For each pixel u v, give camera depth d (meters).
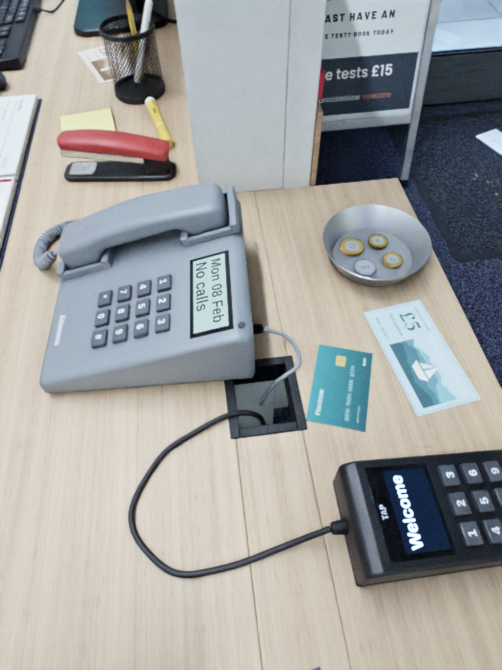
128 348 0.418
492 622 0.335
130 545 0.369
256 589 0.350
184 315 0.421
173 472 0.402
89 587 0.353
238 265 0.439
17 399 0.445
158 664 0.325
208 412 0.434
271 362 0.461
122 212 0.466
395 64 1.481
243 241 0.466
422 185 1.765
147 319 0.426
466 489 0.352
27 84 0.785
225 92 0.505
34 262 0.534
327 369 0.457
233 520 0.378
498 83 2.034
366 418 0.427
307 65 0.493
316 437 0.418
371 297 0.509
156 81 0.777
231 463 0.405
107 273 0.482
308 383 0.449
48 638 0.334
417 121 1.602
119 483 0.397
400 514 0.333
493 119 2.006
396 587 0.349
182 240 0.463
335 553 0.363
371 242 0.547
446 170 1.813
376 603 0.343
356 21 1.390
